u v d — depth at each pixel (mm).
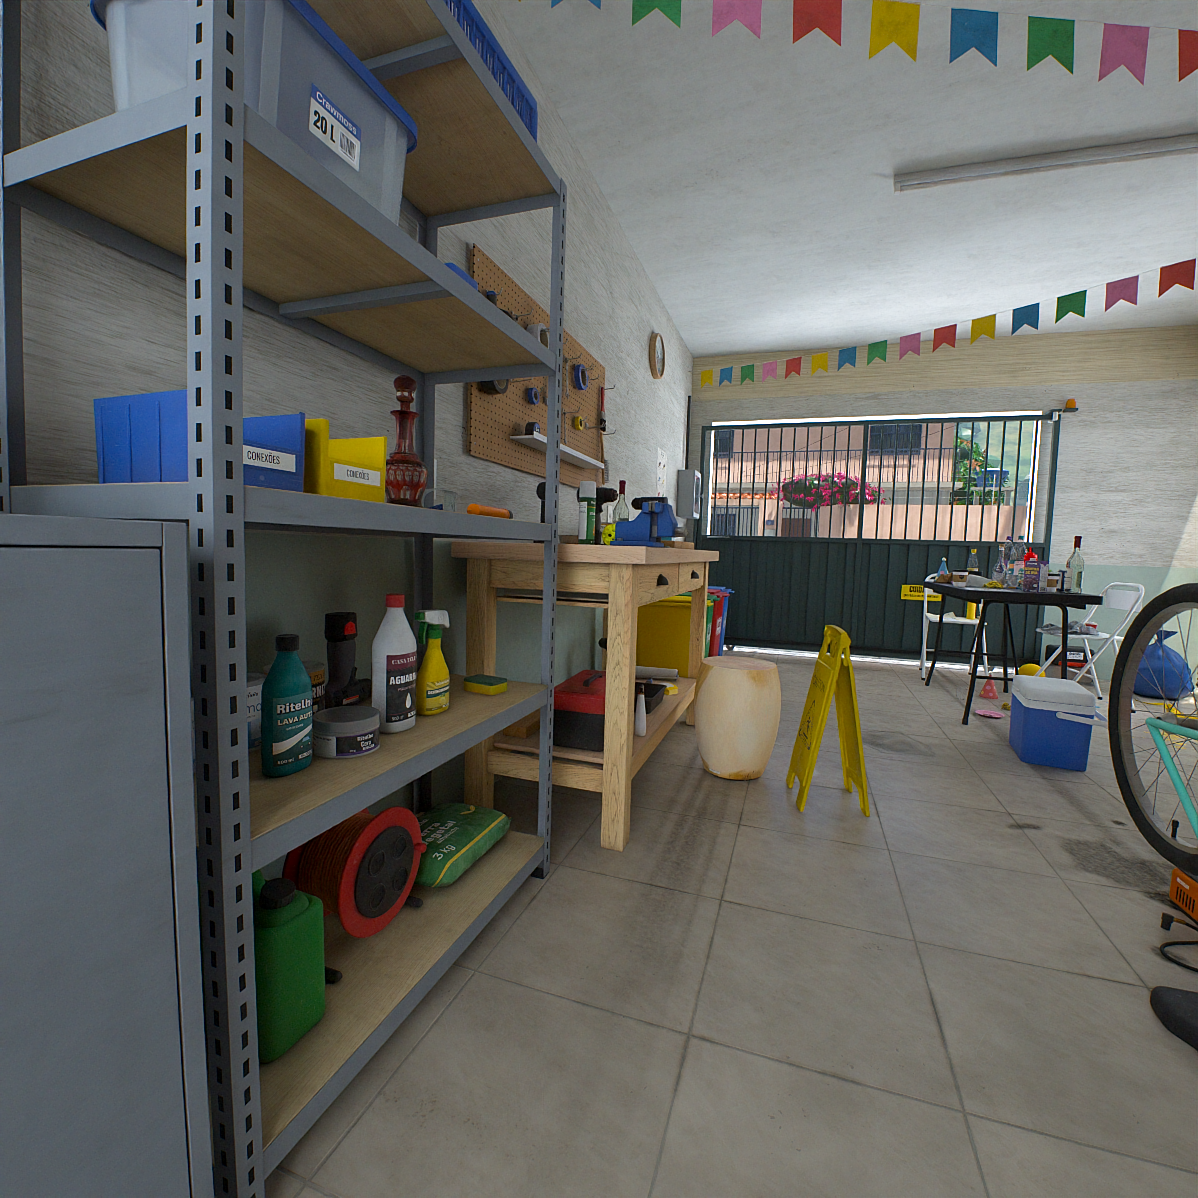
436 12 929
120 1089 529
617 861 1657
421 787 1710
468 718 1223
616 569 1661
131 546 563
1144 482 4330
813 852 1737
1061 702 2481
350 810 852
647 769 2372
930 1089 953
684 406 5125
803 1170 819
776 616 5206
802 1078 971
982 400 4648
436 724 1175
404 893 1190
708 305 4231
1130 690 1401
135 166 729
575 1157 831
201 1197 611
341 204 770
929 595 4777
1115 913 1452
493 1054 1003
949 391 4721
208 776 652
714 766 2289
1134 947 1320
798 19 1501
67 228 834
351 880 1040
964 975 1225
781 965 1248
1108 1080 969
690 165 2688
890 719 3213
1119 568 4416
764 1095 938
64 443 850
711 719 2247
